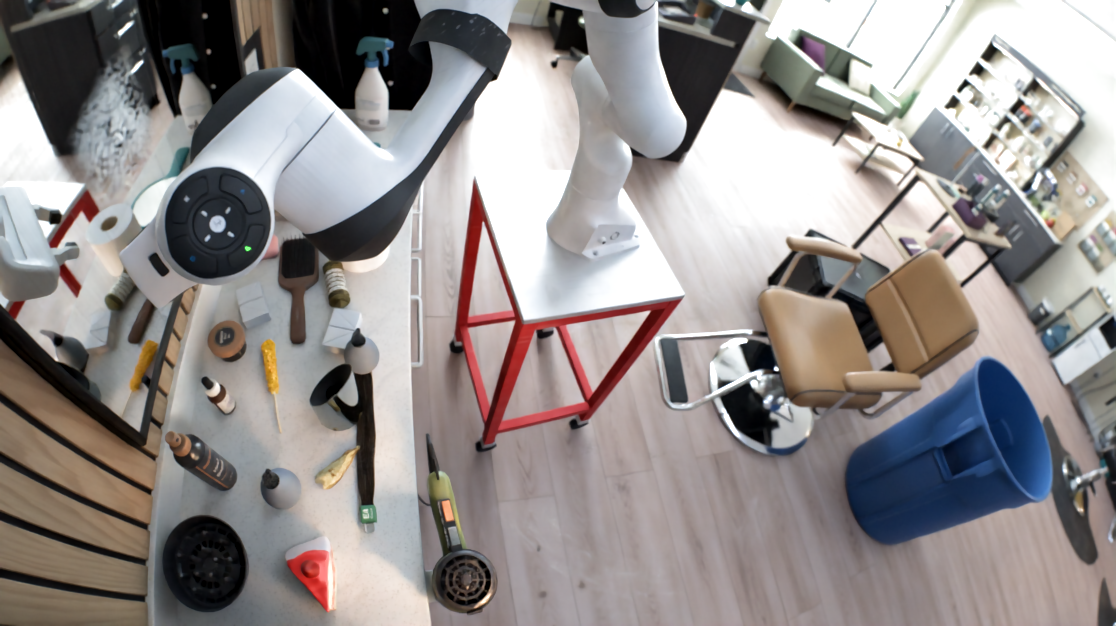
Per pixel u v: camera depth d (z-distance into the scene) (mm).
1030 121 3441
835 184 3528
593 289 926
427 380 1584
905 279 1497
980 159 3930
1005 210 3691
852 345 1614
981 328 2985
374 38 917
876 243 3135
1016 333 3224
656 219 2467
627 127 706
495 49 358
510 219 985
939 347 1309
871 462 1636
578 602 1258
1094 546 1859
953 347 1258
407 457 660
